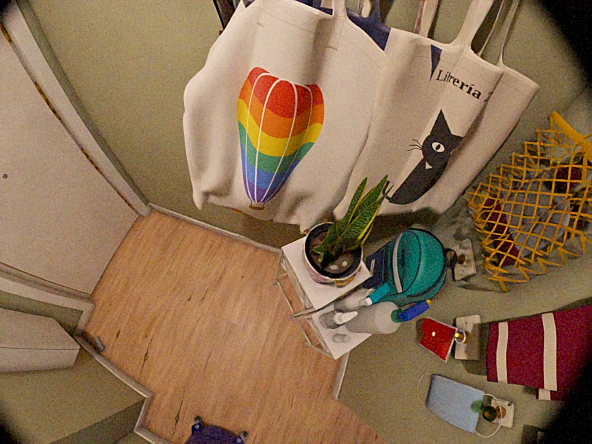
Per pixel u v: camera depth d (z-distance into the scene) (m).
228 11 0.224
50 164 0.594
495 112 0.211
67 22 0.267
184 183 0.924
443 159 0.288
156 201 1.280
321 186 0.410
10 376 0.234
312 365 0.923
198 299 1.090
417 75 0.202
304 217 0.526
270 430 0.715
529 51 0.117
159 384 0.795
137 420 0.609
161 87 0.470
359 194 0.325
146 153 0.800
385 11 0.200
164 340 0.937
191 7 0.265
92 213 0.933
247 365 0.911
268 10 0.170
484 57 0.176
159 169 0.887
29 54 0.278
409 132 0.287
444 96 0.218
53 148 0.585
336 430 0.711
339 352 0.551
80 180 0.795
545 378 0.086
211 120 0.310
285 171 0.368
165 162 0.817
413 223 0.619
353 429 0.708
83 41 0.333
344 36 0.194
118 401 0.542
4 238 0.422
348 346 0.561
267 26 0.183
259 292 1.140
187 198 1.059
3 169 0.374
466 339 0.295
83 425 0.302
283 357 0.945
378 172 0.366
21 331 0.369
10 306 0.414
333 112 0.282
